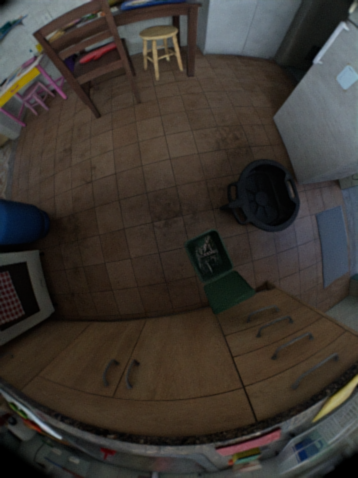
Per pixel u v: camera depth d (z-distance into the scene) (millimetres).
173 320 814
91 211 1048
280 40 745
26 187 1061
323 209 1041
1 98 527
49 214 1050
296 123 796
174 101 1077
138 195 1050
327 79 382
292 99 721
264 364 353
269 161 893
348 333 275
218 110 1072
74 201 1052
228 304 604
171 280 1029
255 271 1028
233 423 175
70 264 1035
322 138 632
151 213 1045
